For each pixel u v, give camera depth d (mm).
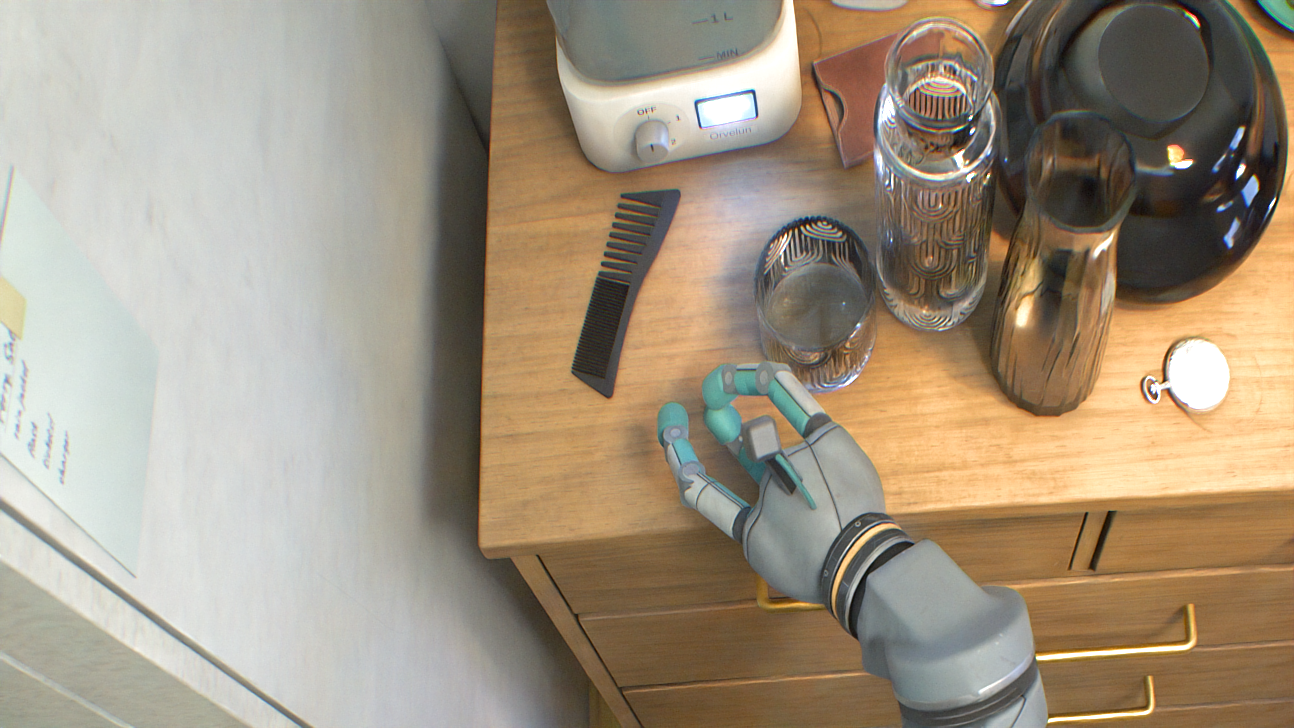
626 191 1016
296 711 878
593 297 1001
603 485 974
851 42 1028
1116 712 1390
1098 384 965
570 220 1014
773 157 1013
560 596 1115
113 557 650
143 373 682
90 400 628
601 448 979
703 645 1238
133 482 670
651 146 964
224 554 779
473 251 1342
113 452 650
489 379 995
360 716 996
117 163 655
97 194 636
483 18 1232
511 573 1456
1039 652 1201
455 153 1284
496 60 1046
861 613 813
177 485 722
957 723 764
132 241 672
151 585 690
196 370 747
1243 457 950
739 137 999
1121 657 1198
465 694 1269
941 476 960
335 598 955
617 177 1019
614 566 1056
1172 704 1500
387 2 1085
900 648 781
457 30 1243
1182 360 954
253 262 826
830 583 828
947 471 960
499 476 980
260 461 833
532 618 1542
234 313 798
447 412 1242
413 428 1142
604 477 975
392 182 1098
